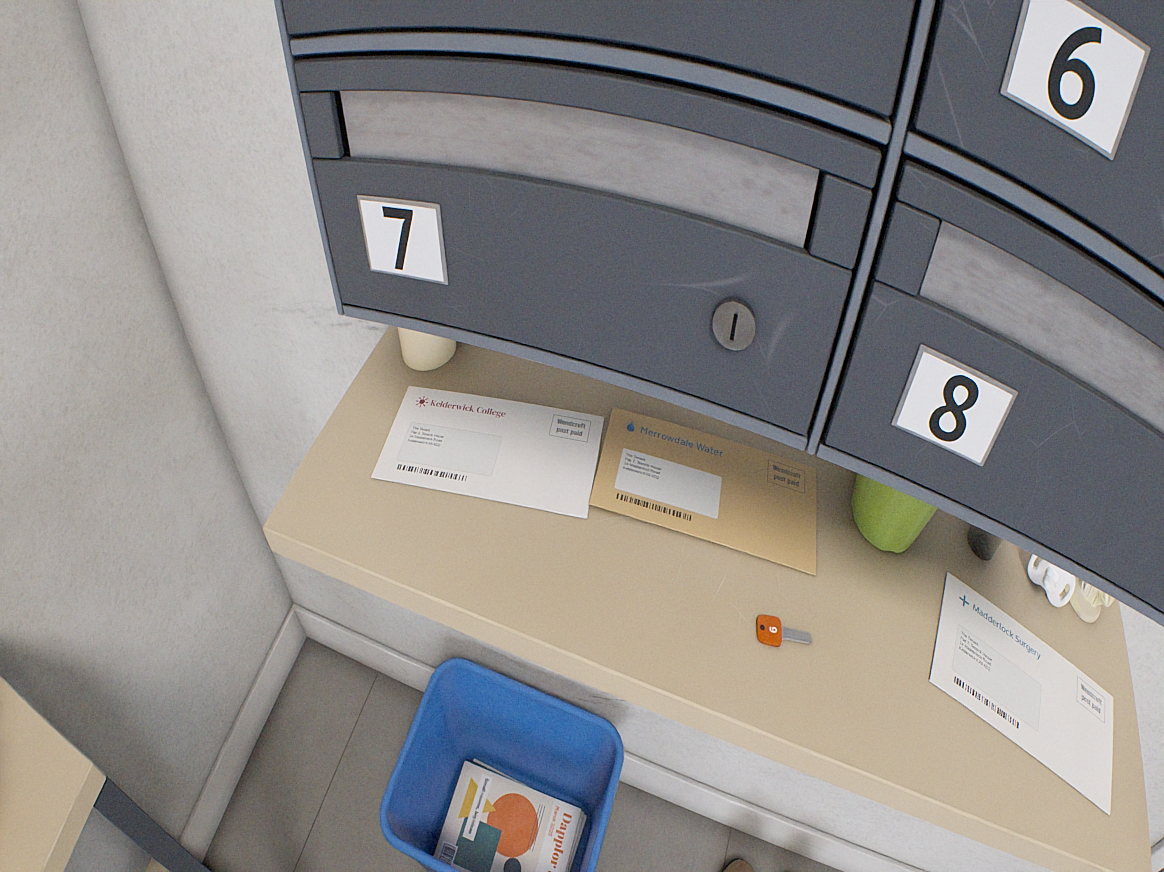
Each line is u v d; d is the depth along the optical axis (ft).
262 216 2.409
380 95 0.908
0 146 1.766
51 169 2.048
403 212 1.021
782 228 0.813
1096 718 1.441
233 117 2.102
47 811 1.669
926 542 1.766
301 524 1.884
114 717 3.230
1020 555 1.733
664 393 1.080
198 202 2.467
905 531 1.650
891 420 0.902
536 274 1.016
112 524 2.963
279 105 2.011
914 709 1.514
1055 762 1.396
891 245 0.731
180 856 2.273
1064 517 0.831
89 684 3.000
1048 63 0.470
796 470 1.899
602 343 1.057
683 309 0.949
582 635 1.664
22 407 2.256
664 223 0.867
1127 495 0.736
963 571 1.711
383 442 2.028
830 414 1.039
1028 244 0.623
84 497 2.738
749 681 1.580
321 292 2.593
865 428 0.935
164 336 3.009
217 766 4.253
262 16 1.770
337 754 4.633
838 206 0.734
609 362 1.078
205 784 4.185
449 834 4.270
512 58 1.634
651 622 1.674
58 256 2.231
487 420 2.041
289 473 3.663
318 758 4.622
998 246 0.651
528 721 4.044
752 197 0.804
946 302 0.758
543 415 2.041
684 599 1.703
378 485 1.940
